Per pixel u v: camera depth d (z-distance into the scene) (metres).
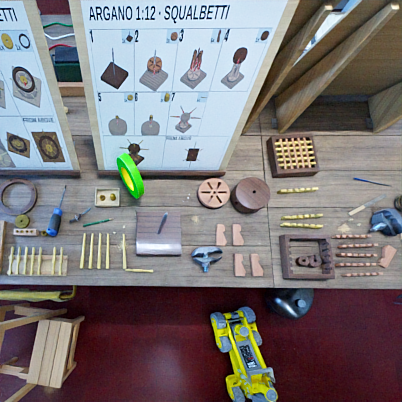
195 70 0.366
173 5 0.302
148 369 1.247
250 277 0.523
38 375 0.983
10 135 0.473
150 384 1.235
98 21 0.317
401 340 1.249
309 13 0.351
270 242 0.537
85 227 0.549
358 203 0.548
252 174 0.564
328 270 0.504
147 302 1.306
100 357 1.262
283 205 0.550
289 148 0.551
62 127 0.456
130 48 0.343
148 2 0.300
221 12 0.307
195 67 0.363
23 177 0.574
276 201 0.552
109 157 0.517
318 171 0.541
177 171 0.538
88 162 0.577
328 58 0.430
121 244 0.541
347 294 1.294
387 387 1.212
